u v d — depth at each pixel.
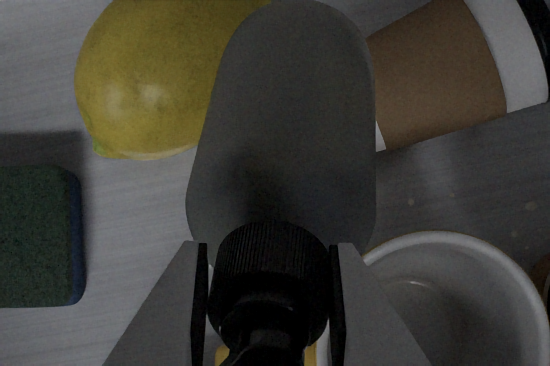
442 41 0.399
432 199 0.451
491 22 0.396
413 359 0.188
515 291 0.355
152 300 0.203
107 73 0.392
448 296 0.439
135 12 0.394
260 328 0.208
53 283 0.419
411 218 0.451
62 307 0.449
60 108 0.458
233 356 0.205
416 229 0.450
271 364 0.203
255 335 0.202
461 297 0.428
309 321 0.213
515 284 0.349
